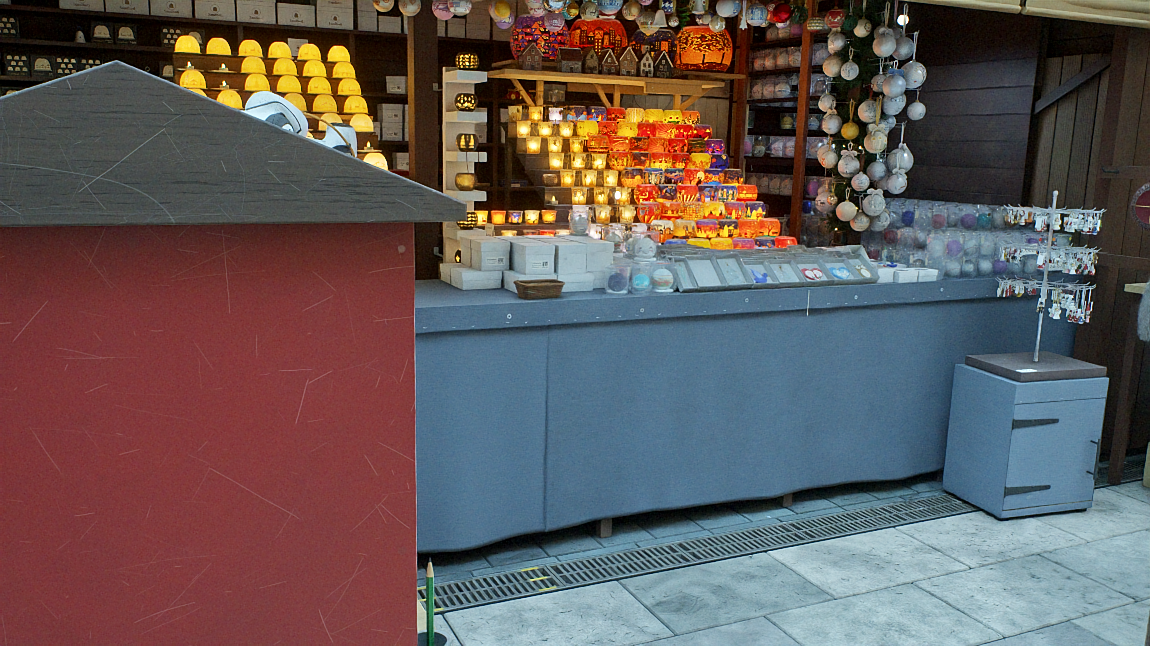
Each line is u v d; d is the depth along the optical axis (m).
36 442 0.546
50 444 0.549
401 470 0.644
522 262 3.311
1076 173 4.499
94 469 0.562
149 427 0.570
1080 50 4.530
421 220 0.597
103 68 0.508
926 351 3.932
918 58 5.291
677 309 3.359
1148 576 3.242
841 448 3.838
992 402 3.701
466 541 3.170
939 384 4.000
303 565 0.627
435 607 2.905
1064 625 2.888
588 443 3.324
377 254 0.609
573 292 3.341
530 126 4.508
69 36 4.962
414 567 0.661
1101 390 3.715
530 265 3.293
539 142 4.478
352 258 0.603
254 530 0.609
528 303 3.110
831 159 4.285
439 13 3.540
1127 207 4.179
